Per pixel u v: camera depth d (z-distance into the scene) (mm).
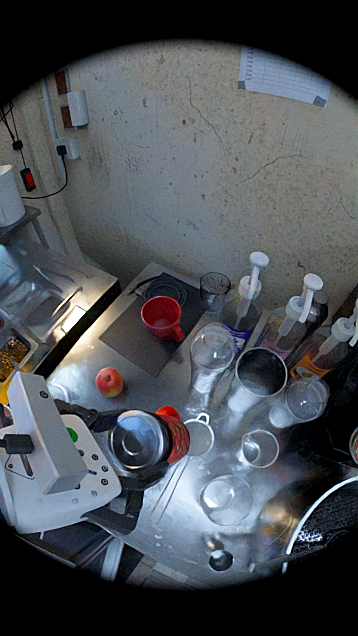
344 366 470
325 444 477
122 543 766
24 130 658
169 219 800
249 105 416
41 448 116
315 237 581
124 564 783
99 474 176
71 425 209
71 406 247
